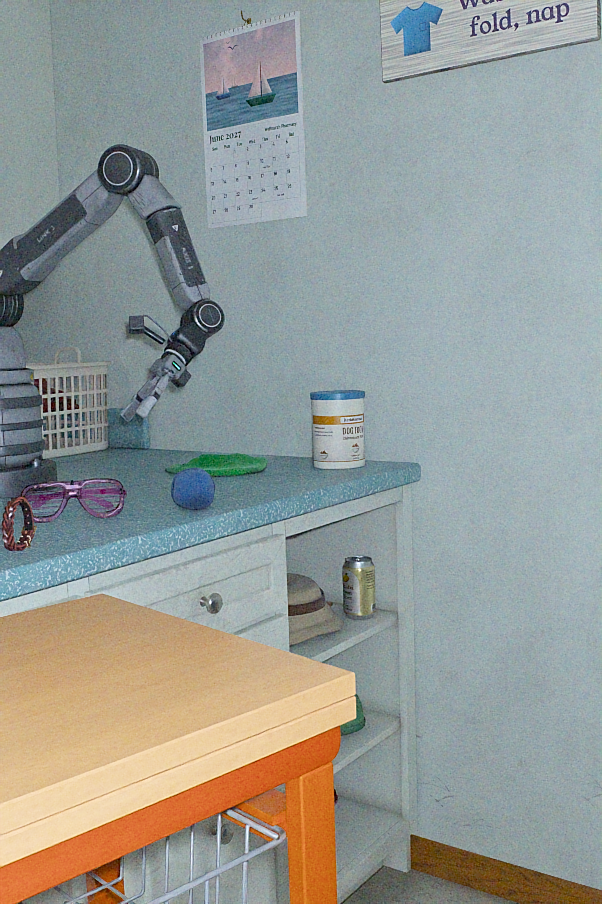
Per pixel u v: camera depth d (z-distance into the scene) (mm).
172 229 1569
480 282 1835
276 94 2053
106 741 600
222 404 2249
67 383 2558
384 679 2030
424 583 1983
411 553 1971
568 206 1718
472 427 1880
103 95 2363
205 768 616
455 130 1828
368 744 1896
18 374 1690
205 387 2273
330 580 2084
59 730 619
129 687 694
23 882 542
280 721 660
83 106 2408
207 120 2172
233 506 1500
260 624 1542
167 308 2316
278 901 1607
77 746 593
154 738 602
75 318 2511
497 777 1933
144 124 2293
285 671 718
